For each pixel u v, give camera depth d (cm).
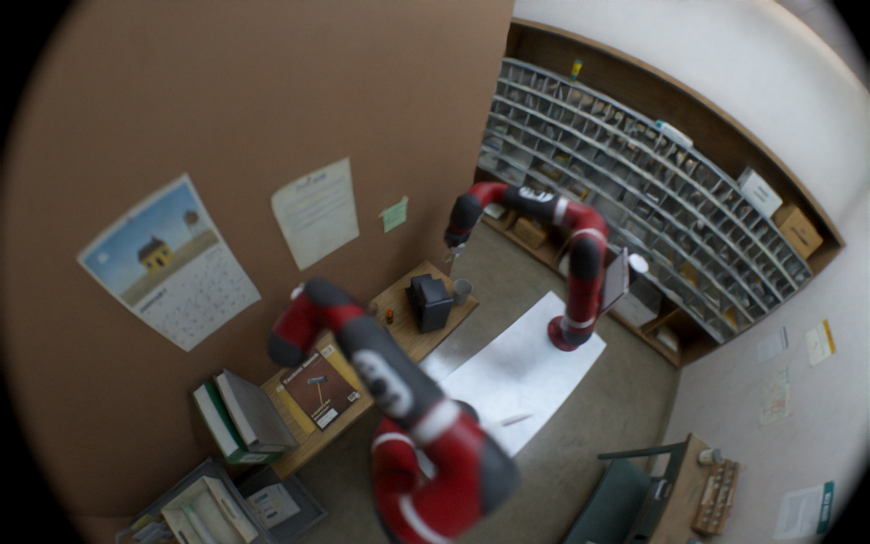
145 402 36.2
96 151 13.4
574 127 171.9
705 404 130.4
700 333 193.0
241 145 36.3
